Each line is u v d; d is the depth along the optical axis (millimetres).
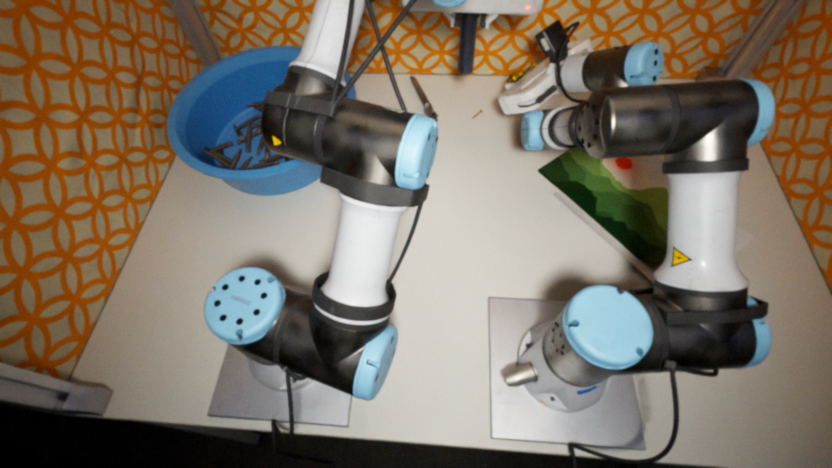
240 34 939
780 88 802
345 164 412
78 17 644
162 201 829
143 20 780
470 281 715
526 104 702
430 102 944
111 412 628
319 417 599
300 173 782
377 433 599
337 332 440
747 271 705
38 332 601
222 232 786
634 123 420
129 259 764
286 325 468
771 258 716
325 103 396
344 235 429
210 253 763
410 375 639
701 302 447
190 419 619
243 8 885
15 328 568
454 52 938
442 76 988
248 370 637
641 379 623
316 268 739
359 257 428
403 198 406
